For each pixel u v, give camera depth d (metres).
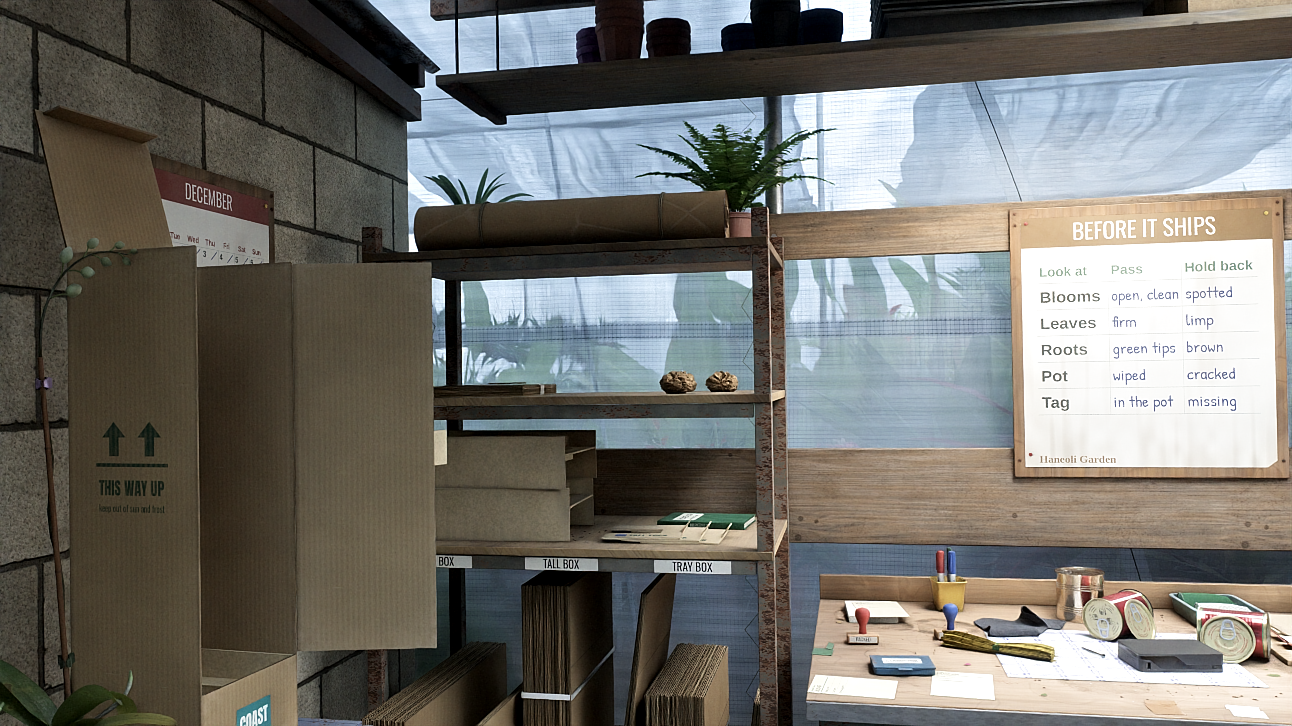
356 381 1.440
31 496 1.484
